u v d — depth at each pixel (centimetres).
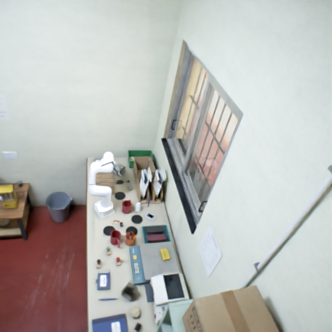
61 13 189.1
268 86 103.1
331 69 74.6
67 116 247.1
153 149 296.4
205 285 163.8
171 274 182.0
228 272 135.5
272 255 99.8
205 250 162.7
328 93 75.9
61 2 184.4
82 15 193.0
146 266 192.0
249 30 114.5
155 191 245.9
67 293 249.9
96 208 226.0
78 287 256.2
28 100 228.3
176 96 227.0
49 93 228.3
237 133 126.5
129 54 220.4
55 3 184.0
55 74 218.4
